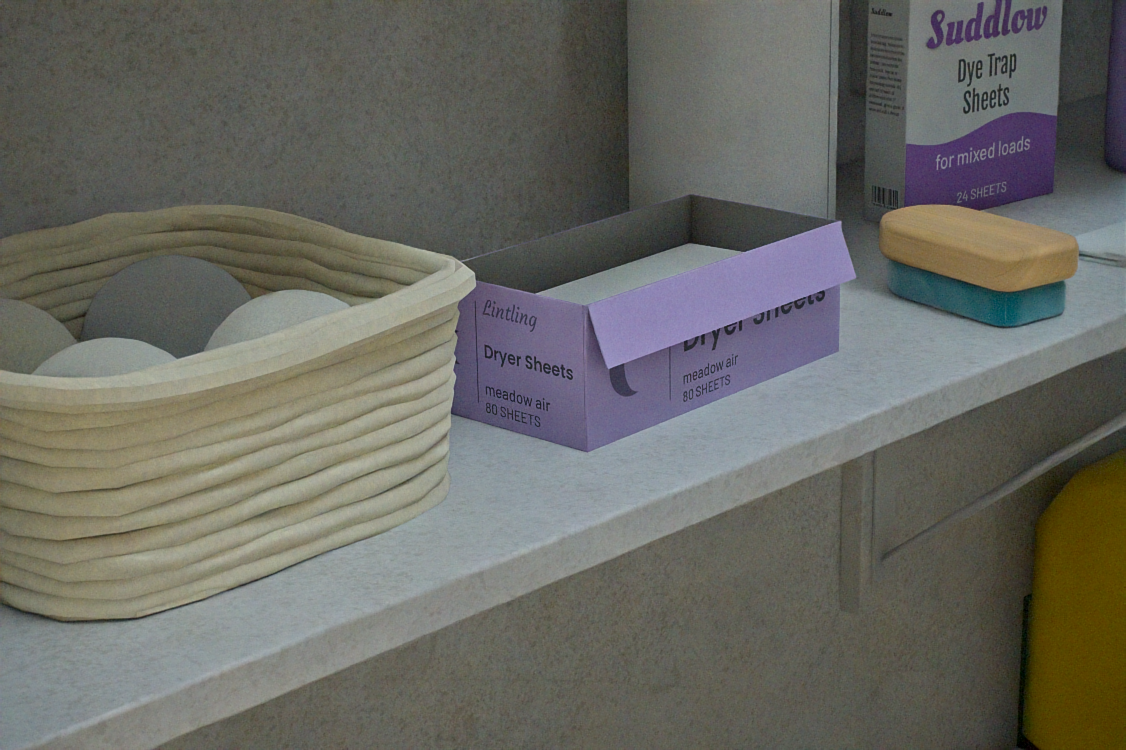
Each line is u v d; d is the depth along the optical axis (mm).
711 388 934
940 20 1185
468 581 771
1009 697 1639
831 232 976
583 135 1200
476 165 1149
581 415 878
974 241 1030
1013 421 1565
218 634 724
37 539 727
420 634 759
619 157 1224
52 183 971
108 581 729
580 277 988
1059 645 1541
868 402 933
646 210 1013
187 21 1004
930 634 1545
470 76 1133
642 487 844
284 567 773
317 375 760
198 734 1094
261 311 804
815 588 1437
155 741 687
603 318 869
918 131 1194
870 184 1218
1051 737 1564
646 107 1122
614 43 1203
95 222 900
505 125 1157
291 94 1054
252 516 756
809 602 1436
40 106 959
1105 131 1329
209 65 1017
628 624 1311
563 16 1171
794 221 999
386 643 749
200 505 737
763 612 1403
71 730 664
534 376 891
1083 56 1534
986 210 1243
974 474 1544
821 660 1458
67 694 685
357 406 778
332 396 768
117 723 675
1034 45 1238
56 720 668
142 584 732
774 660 1421
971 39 1204
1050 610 1540
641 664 1327
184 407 721
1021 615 1627
